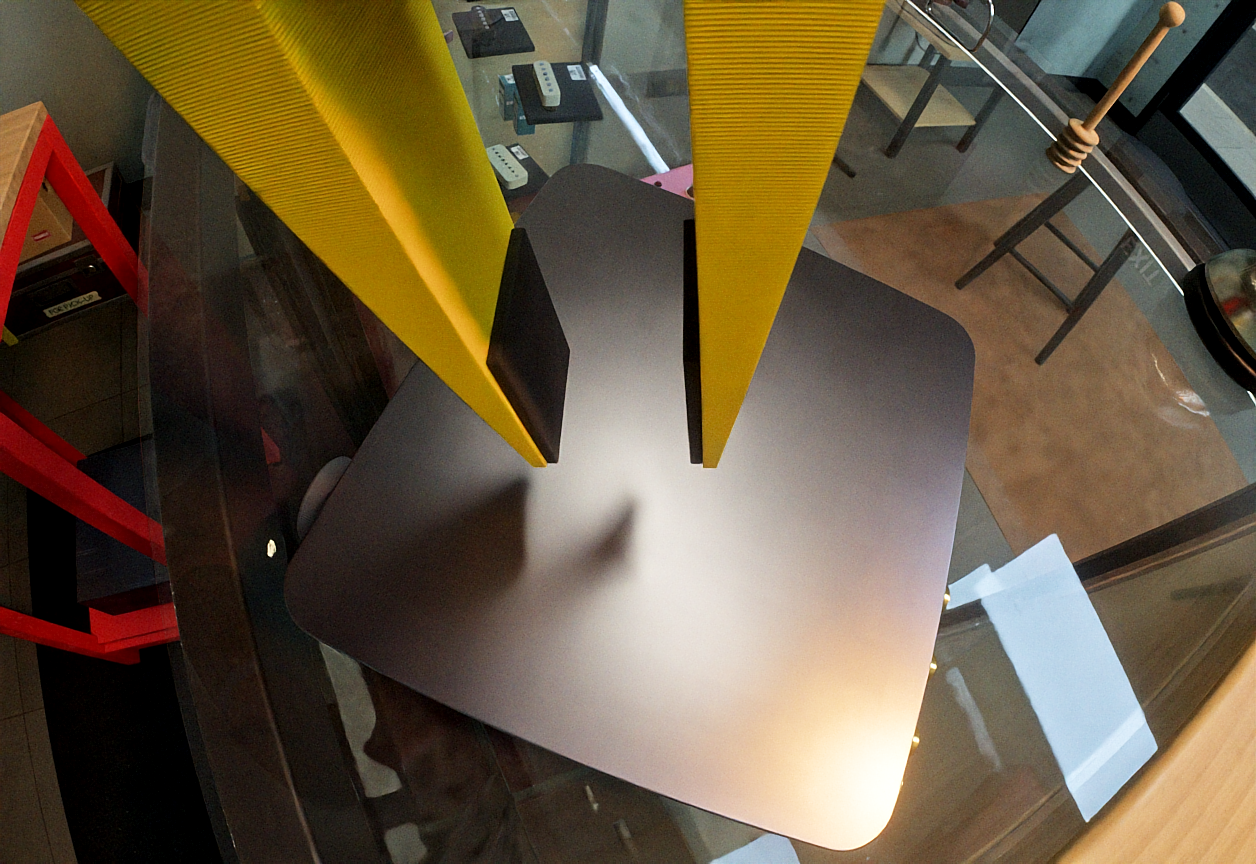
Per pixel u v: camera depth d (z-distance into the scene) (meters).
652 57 1.612
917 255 1.619
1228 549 0.310
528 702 0.112
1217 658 0.194
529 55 1.009
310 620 0.112
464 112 0.063
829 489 0.141
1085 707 0.241
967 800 0.221
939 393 0.158
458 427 0.134
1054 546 1.284
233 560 0.153
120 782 0.811
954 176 1.841
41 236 0.974
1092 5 1.898
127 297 1.200
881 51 1.869
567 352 0.108
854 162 1.766
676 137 1.678
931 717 0.374
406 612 0.115
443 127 0.058
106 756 0.824
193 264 0.191
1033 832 0.166
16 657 0.853
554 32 0.983
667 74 1.685
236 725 0.135
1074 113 0.348
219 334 0.196
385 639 0.113
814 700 0.119
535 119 0.590
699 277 0.055
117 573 0.743
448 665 0.113
